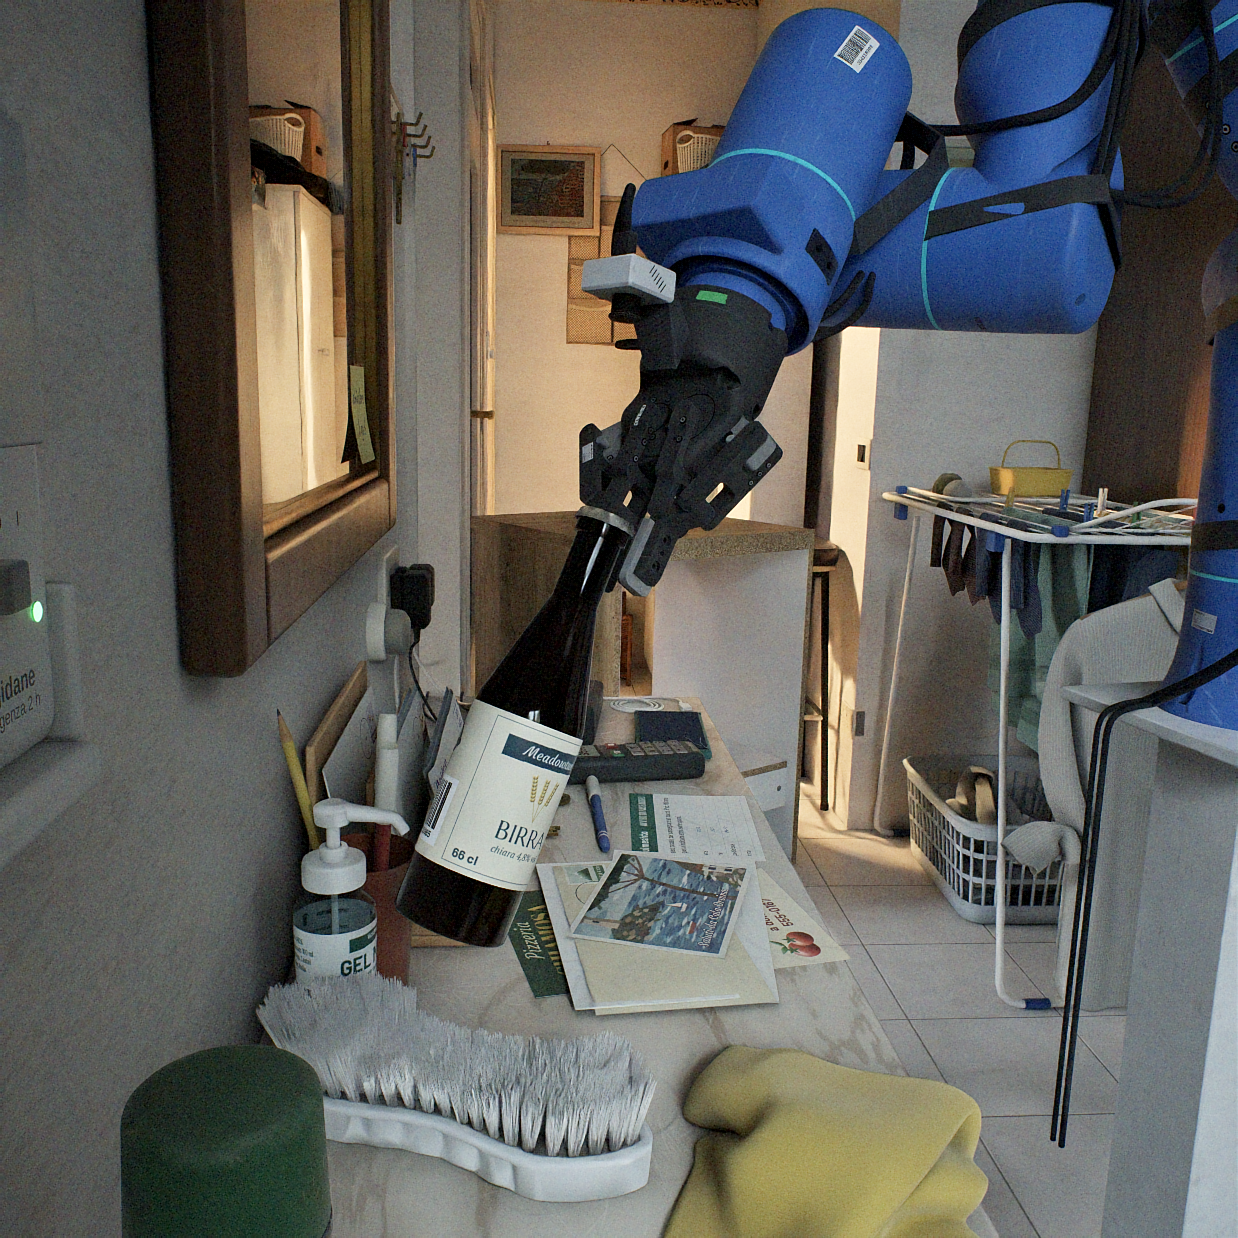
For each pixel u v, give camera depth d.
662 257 0.670
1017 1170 1.772
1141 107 2.739
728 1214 0.489
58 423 0.370
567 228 4.587
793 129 0.651
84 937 0.396
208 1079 0.289
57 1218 0.376
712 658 3.066
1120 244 0.702
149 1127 0.270
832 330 0.725
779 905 0.823
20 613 0.244
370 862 0.716
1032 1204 1.697
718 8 4.506
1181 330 2.562
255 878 0.647
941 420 2.968
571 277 4.624
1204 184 0.769
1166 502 1.771
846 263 0.732
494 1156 0.518
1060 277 0.664
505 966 0.726
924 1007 2.242
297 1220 0.278
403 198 1.265
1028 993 2.305
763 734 2.940
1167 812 1.040
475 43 2.874
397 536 1.336
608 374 4.744
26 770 0.251
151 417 0.462
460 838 0.561
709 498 4.170
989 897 2.651
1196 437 2.501
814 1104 0.516
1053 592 2.279
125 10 0.428
